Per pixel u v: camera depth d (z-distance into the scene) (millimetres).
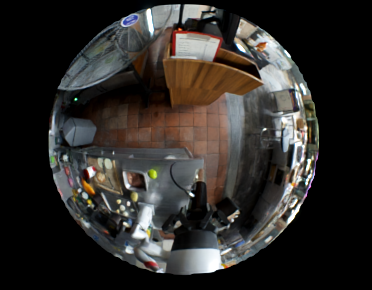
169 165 595
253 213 1510
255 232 926
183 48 324
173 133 1412
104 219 1146
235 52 313
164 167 594
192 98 1131
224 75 385
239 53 315
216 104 1435
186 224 130
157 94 1360
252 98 1487
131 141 1371
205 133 1447
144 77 1321
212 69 350
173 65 332
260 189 1650
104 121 1305
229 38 196
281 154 1151
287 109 1060
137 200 593
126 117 1342
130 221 561
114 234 719
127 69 560
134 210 595
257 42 826
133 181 555
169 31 1237
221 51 320
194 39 257
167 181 600
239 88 495
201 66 336
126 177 540
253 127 1514
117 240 435
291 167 772
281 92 1102
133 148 1252
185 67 351
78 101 931
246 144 1517
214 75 402
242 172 1546
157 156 965
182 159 616
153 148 1402
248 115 1495
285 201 746
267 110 1537
